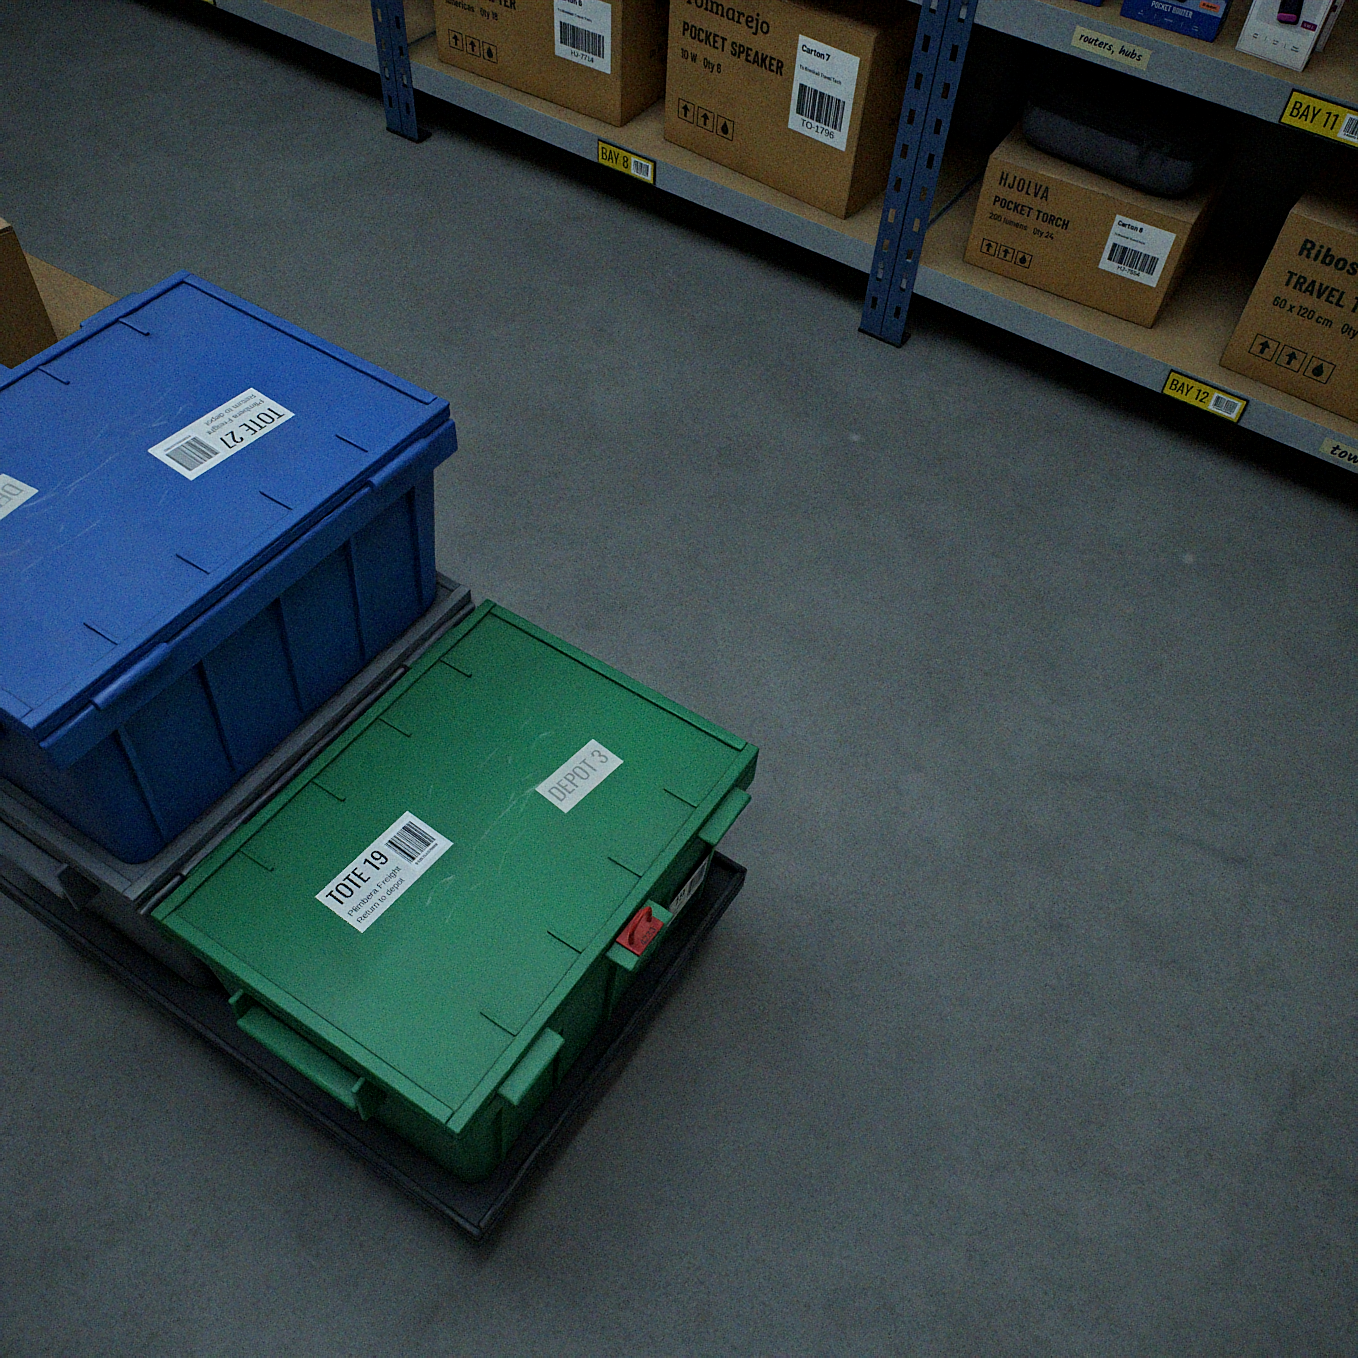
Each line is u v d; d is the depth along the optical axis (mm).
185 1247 1132
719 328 2032
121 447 949
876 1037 1298
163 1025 1258
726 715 1545
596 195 2254
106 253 2053
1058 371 2019
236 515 912
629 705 1101
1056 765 1530
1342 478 1899
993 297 1880
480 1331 1105
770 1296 1138
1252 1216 1210
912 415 1927
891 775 1505
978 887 1417
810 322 2058
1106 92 1732
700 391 1930
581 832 1018
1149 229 1749
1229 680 1633
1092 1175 1224
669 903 1083
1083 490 1845
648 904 987
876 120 1888
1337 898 1438
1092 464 1882
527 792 1039
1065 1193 1212
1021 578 1724
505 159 2309
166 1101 1212
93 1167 1170
